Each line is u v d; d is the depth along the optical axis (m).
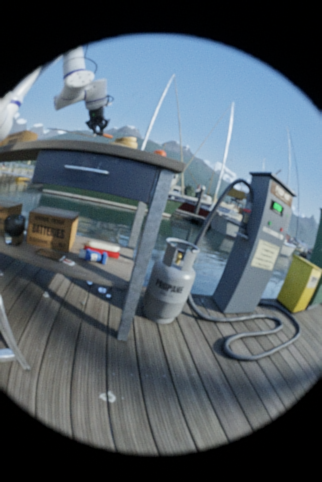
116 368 0.604
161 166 0.578
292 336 0.969
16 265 1.012
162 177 0.602
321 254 1.491
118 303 1.116
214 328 1.082
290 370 0.530
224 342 0.899
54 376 0.406
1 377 0.155
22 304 0.708
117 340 0.791
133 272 0.693
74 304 0.943
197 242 1.240
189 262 0.950
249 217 1.235
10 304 0.641
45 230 0.780
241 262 1.241
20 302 0.712
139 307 1.143
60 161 0.514
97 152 0.527
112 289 1.257
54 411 0.200
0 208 0.643
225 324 1.148
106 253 0.876
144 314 1.083
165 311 0.982
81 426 0.185
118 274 0.812
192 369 0.687
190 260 0.949
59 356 0.534
